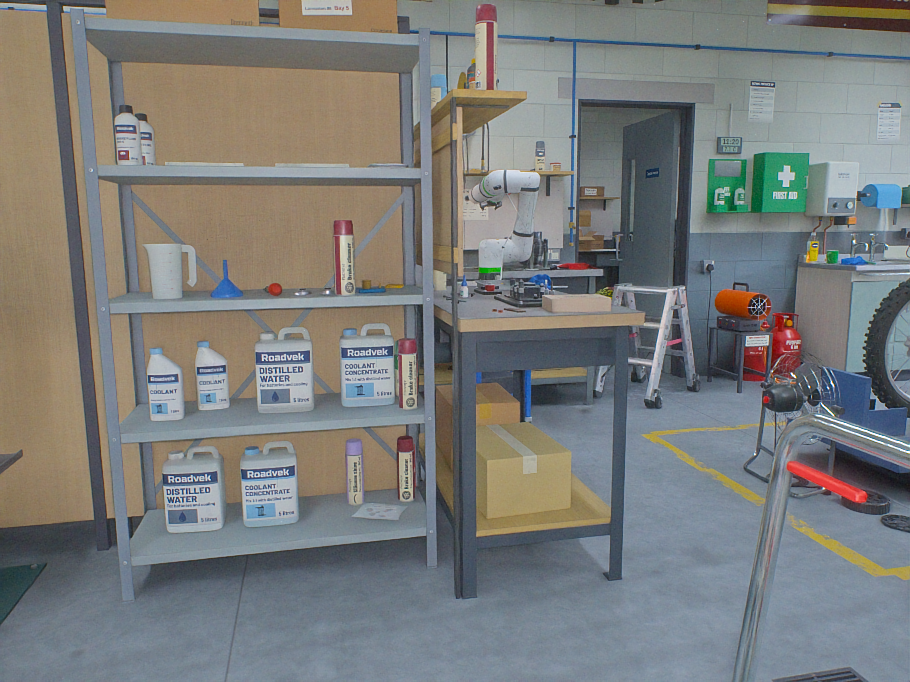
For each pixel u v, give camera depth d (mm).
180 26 1948
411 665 1831
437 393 2955
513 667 1819
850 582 2240
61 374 2392
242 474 2308
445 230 2154
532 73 4734
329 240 2520
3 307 2322
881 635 1948
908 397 3180
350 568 2360
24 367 2363
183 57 2216
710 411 4344
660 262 5459
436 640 1942
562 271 4300
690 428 3978
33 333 2354
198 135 2373
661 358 4463
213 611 2099
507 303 2378
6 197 2275
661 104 4964
